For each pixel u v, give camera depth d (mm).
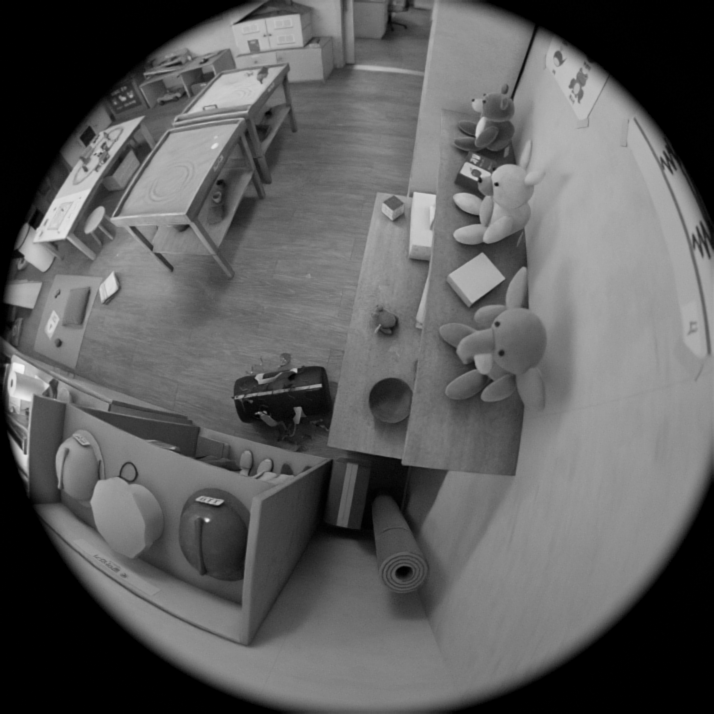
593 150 331
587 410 345
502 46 493
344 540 1425
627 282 286
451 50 557
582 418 353
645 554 164
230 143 1469
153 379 1873
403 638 591
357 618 684
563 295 452
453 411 542
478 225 592
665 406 203
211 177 1416
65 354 1898
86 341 1934
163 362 1902
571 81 338
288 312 1984
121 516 516
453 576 650
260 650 440
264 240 2112
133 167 2311
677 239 189
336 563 1101
